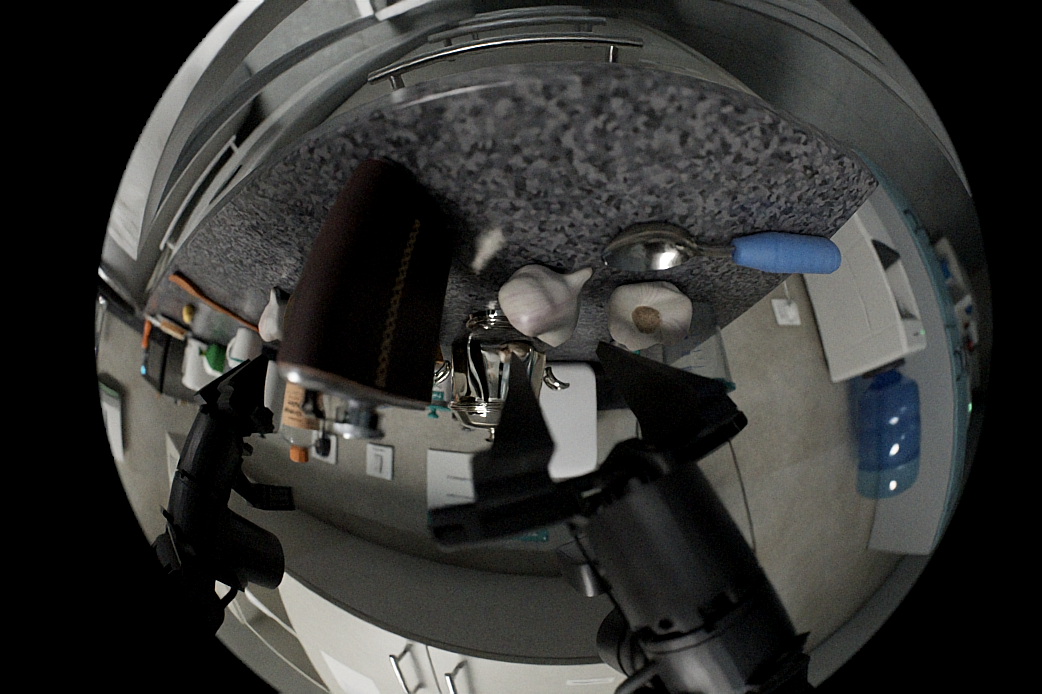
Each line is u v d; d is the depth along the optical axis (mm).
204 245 109
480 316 276
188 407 595
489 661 185
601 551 79
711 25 351
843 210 99
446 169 116
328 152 89
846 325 475
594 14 416
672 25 400
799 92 431
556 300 179
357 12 270
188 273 132
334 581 274
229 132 318
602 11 402
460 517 81
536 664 184
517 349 254
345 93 212
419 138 96
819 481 472
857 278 415
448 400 522
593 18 157
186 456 55
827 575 302
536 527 83
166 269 112
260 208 106
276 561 88
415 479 583
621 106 84
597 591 104
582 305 264
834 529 383
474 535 77
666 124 89
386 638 188
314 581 240
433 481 576
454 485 572
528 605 356
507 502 87
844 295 477
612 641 75
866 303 388
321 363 71
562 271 208
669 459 87
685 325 188
